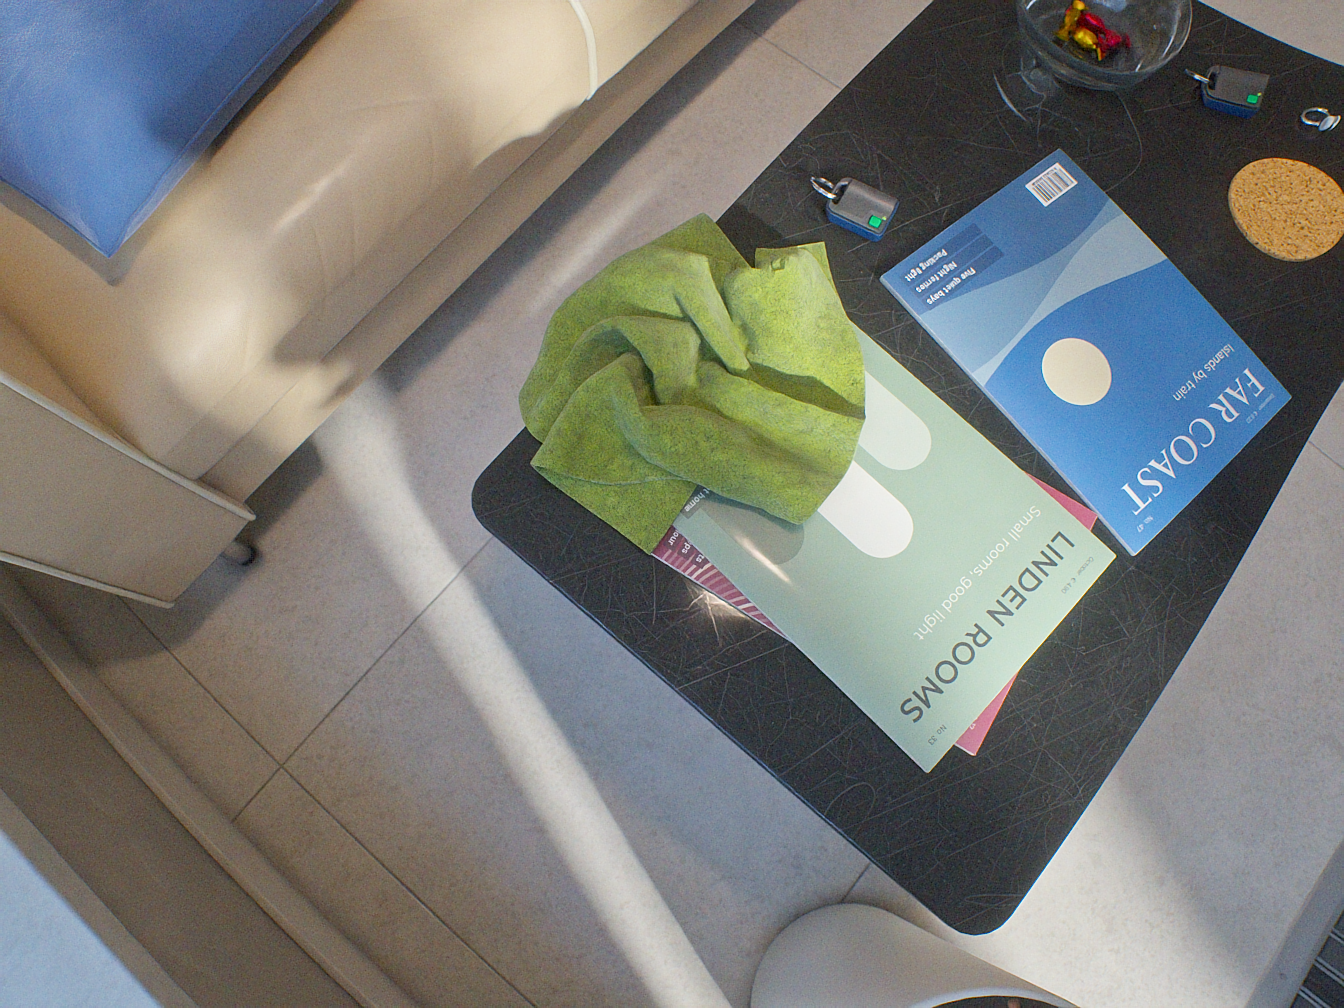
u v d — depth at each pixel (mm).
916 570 570
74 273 630
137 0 566
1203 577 580
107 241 574
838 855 938
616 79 885
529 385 614
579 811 948
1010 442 604
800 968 746
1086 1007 895
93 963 493
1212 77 682
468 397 1069
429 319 1095
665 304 594
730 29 1213
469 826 943
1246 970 905
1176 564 582
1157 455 597
